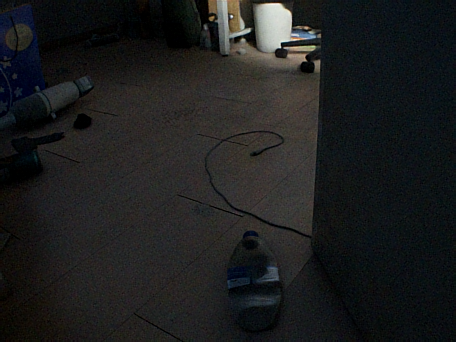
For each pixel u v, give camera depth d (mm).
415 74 387
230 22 2457
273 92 1641
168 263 778
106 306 683
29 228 893
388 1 411
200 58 2223
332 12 552
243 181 1036
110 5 3201
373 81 473
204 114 1460
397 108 430
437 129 366
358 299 593
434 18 343
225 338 617
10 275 754
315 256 775
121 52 2519
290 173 1060
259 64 2044
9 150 1287
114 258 795
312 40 2038
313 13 2472
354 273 599
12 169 1071
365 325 576
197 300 691
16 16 1450
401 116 425
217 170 1093
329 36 576
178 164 1134
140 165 1140
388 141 459
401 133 430
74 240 850
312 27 2516
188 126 1370
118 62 2276
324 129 648
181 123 1397
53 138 1334
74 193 1023
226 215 910
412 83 395
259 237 836
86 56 2504
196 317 657
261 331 625
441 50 342
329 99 612
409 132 414
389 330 503
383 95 455
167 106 1557
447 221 367
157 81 1870
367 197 530
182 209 938
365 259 556
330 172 647
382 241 502
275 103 1526
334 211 651
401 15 393
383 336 521
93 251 816
